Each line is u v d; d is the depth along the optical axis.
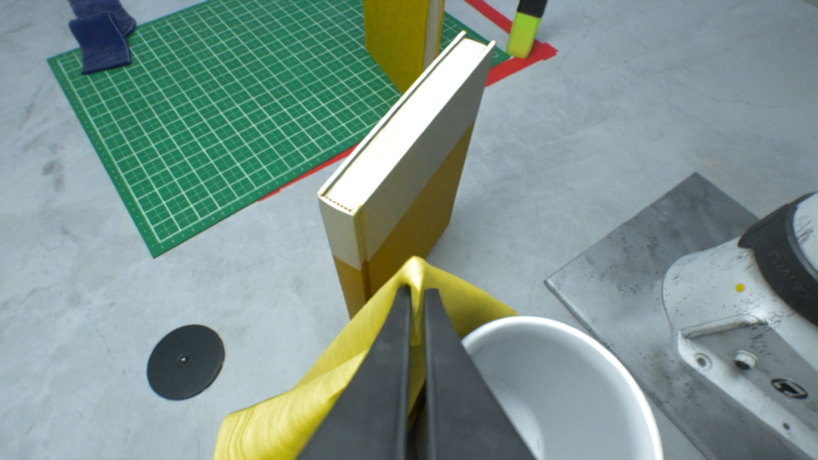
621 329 0.404
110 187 0.499
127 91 0.585
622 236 0.460
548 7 0.715
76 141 0.538
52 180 0.504
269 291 0.431
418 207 0.304
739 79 0.620
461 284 0.198
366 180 0.211
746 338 0.342
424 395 0.338
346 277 0.281
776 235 0.312
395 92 0.590
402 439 0.070
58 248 0.455
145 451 0.352
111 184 0.502
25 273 0.438
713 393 0.374
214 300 0.425
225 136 0.541
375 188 0.205
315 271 0.444
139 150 0.527
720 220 0.473
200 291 0.430
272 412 0.162
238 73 0.608
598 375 0.238
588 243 0.466
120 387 0.379
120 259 0.448
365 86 0.596
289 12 0.692
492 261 0.453
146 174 0.506
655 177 0.518
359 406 0.077
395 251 0.309
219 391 0.379
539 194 0.502
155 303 0.422
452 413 0.075
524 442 0.069
